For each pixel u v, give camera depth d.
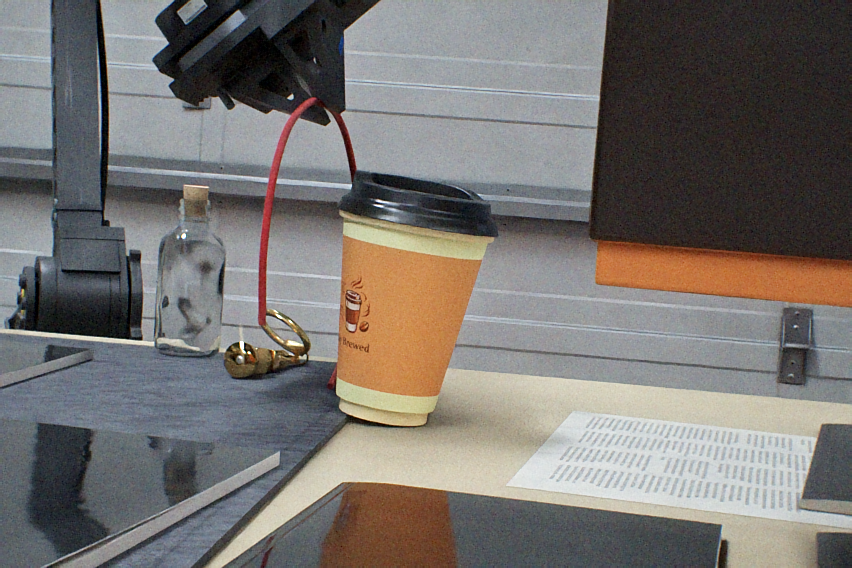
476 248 0.744
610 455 0.722
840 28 0.292
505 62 3.061
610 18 0.301
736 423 0.843
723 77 0.297
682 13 0.298
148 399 0.761
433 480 0.640
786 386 3.057
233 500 0.563
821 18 0.292
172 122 3.152
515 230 3.086
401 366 0.742
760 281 0.301
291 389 0.823
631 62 0.301
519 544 0.522
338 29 0.787
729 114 0.298
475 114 3.076
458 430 0.759
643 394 0.924
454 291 0.742
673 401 0.906
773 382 3.062
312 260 3.146
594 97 3.046
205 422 0.711
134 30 3.143
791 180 0.296
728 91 0.297
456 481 0.641
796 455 0.759
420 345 0.742
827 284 0.298
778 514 0.624
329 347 3.160
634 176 0.303
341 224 3.132
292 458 0.645
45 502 0.516
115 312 1.134
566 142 3.063
